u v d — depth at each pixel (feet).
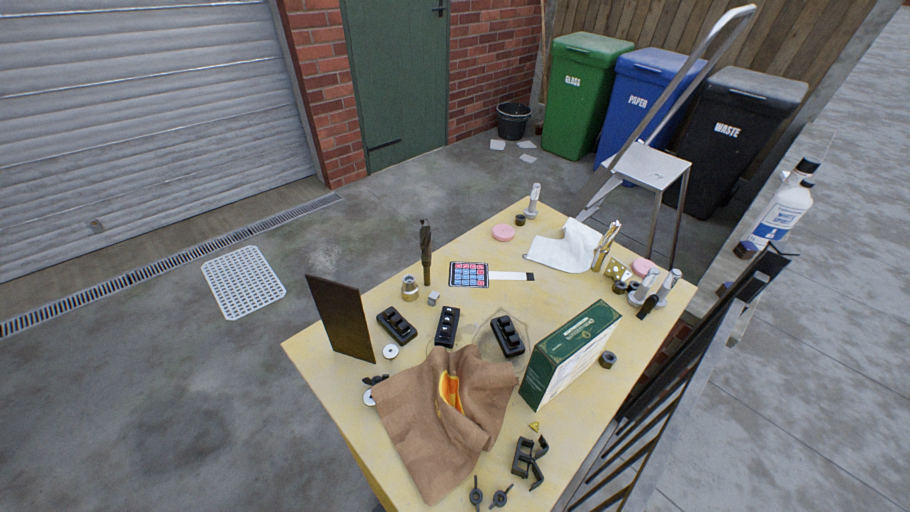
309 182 8.273
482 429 1.378
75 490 3.713
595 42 7.969
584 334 1.407
